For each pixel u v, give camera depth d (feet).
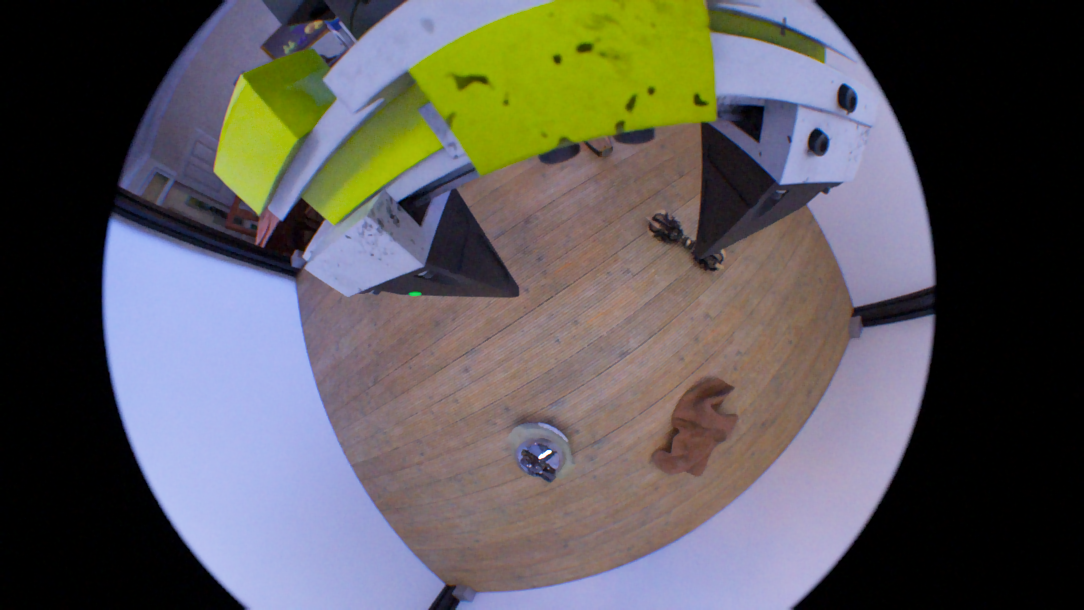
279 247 2.793
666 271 0.991
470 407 1.075
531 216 1.187
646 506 0.773
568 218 1.142
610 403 0.944
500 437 1.016
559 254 1.119
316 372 1.369
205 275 0.632
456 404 1.092
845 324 0.535
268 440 0.699
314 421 1.142
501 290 0.327
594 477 0.880
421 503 1.016
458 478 1.011
